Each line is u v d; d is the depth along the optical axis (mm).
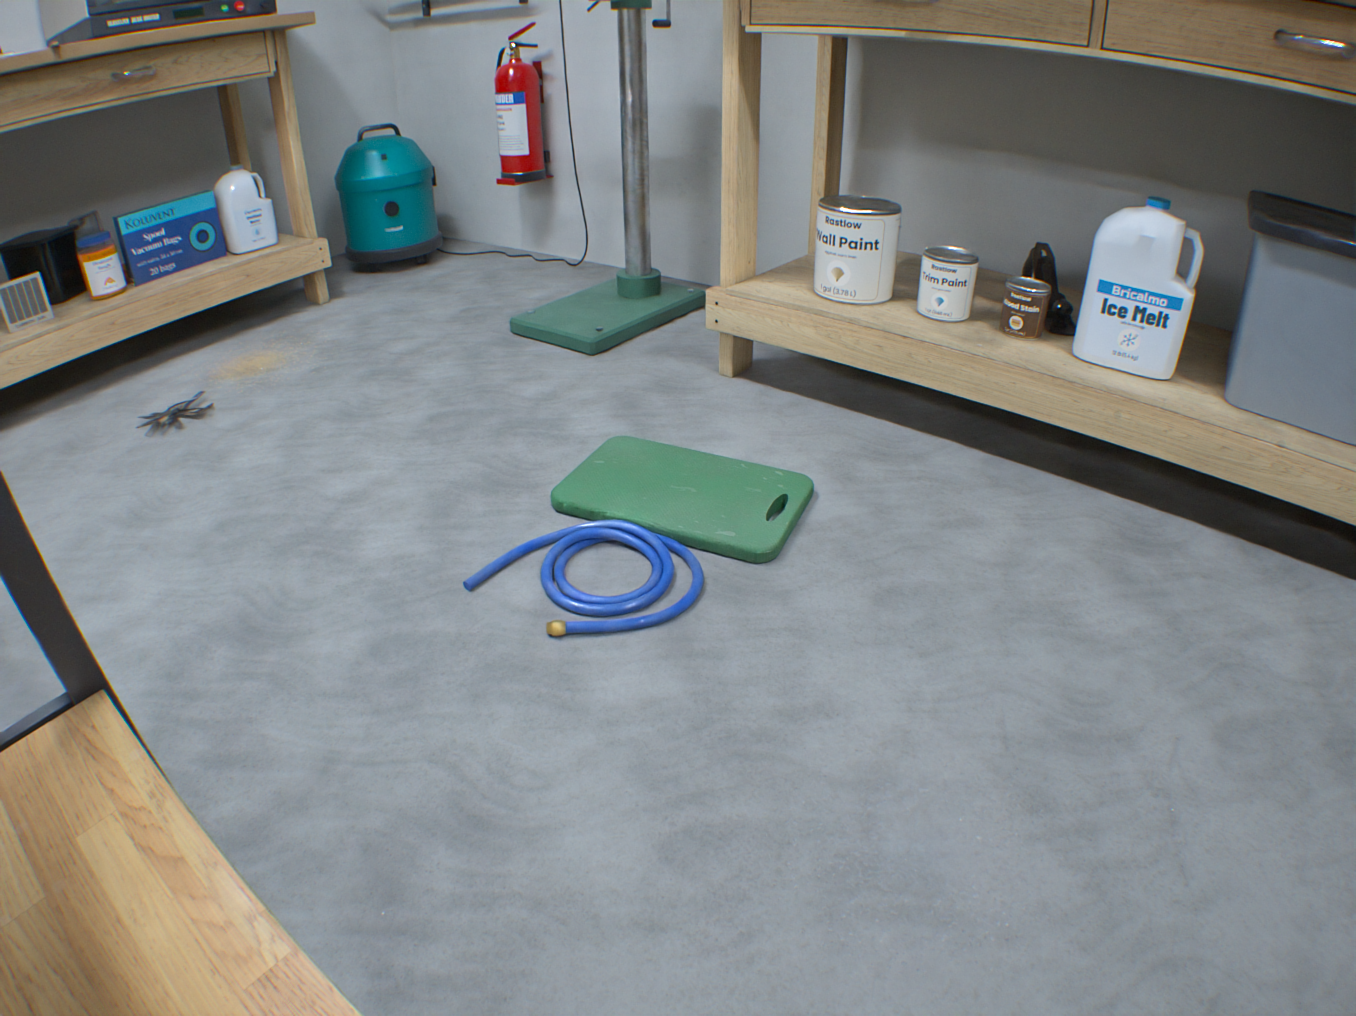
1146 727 876
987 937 670
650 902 721
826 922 697
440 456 1473
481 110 2573
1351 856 683
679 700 951
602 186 2416
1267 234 972
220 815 788
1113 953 639
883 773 847
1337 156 1207
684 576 1157
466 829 791
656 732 908
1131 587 1107
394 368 1851
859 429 1542
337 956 660
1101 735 872
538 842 780
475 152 2686
